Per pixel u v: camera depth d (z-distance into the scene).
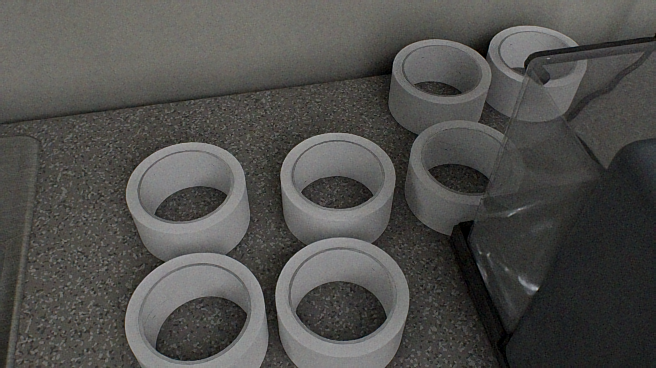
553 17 0.692
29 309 0.493
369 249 0.476
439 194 0.512
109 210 0.557
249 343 0.425
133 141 0.613
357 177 0.579
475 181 0.585
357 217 0.496
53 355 0.469
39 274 0.514
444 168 0.595
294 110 0.645
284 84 0.684
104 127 0.625
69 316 0.490
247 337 0.428
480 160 0.583
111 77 0.628
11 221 0.545
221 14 0.598
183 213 0.556
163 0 0.574
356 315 0.493
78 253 0.527
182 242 0.493
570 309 0.343
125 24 0.585
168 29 0.599
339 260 0.487
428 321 0.491
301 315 0.493
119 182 0.579
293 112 0.643
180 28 0.601
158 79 0.643
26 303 0.496
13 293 0.498
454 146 0.580
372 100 0.656
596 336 0.321
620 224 0.285
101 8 0.567
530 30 0.659
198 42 0.618
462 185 0.582
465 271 0.506
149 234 0.496
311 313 0.494
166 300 0.476
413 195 0.545
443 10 0.651
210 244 0.505
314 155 0.554
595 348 0.324
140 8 0.575
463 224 0.516
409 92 0.593
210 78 0.656
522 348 0.415
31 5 0.551
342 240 0.481
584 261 0.321
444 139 0.569
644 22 0.728
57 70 0.609
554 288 0.358
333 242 0.480
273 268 0.520
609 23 0.718
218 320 0.489
